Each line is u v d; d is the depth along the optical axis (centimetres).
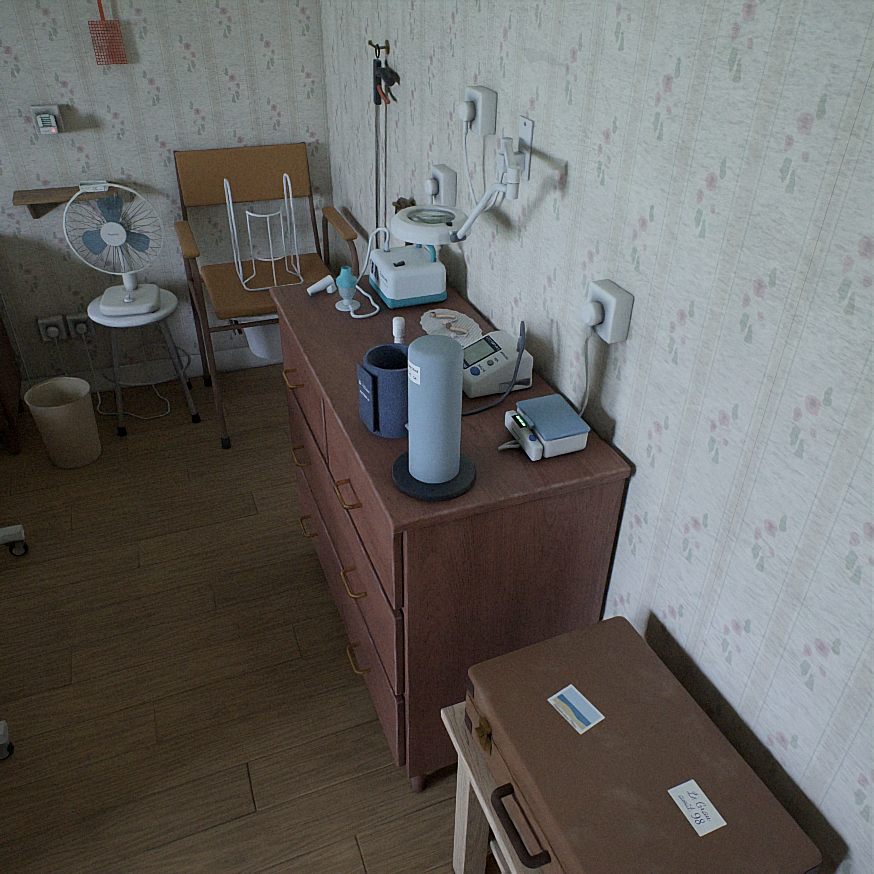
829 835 108.8
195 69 262.8
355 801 169.7
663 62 109.5
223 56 263.8
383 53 216.6
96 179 269.5
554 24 133.5
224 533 241.0
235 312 253.7
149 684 194.1
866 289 85.7
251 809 167.9
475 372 151.2
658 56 110.2
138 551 233.9
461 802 141.7
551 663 127.8
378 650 157.5
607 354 137.6
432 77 187.4
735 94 98.1
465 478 128.9
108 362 305.2
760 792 110.0
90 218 275.3
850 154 84.5
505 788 117.4
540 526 136.0
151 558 231.3
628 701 121.9
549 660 128.3
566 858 104.0
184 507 251.1
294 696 191.7
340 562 183.5
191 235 256.2
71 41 246.5
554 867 108.8
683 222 111.8
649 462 131.8
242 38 263.1
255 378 320.8
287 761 177.3
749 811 107.6
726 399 110.5
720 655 123.8
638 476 135.9
